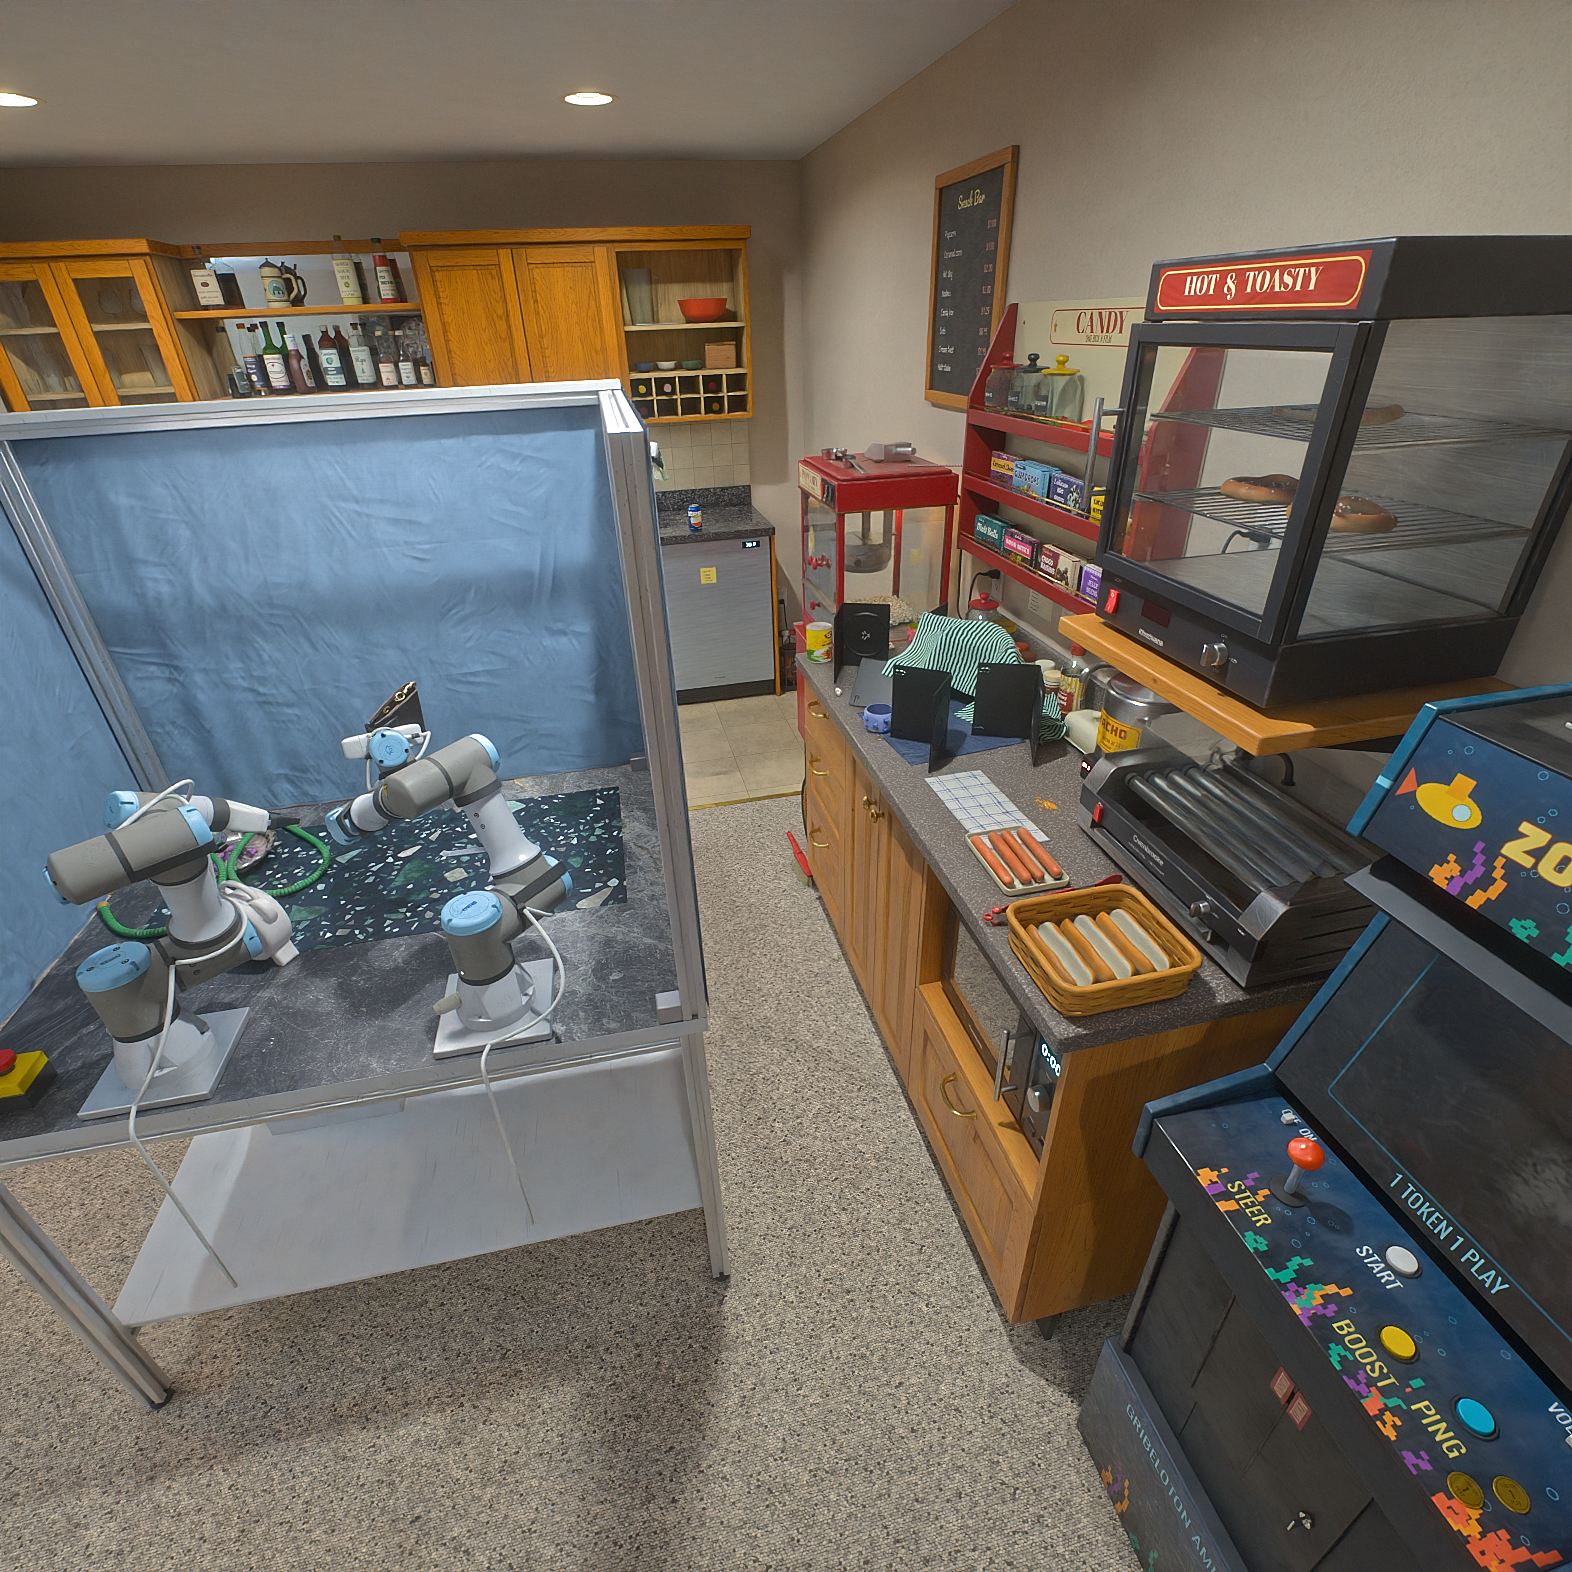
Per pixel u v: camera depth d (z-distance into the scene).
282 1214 1.663
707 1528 1.383
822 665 2.386
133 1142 1.161
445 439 1.661
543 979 1.403
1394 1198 0.850
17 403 3.306
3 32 1.830
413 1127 1.838
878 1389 1.557
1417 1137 0.840
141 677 1.757
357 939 1.533
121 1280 1.780
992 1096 1.559
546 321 3.590
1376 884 0.823
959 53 2.217
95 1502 1.433
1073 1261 1.478
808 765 2.431
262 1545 1.377
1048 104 1.861
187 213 3.382
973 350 2.359
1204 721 1.041
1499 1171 0.769
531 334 3.599
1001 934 1.335
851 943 2.418
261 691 1.828
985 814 1.648
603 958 1.468
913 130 2.562
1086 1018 1.171
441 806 1.954
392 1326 1.683
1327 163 1.211
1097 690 1.974
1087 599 1.779
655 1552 1.357
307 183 3.423
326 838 1.844
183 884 1.132
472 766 1.278
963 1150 1.682
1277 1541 1.000
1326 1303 0.796
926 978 1.818
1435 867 0.747
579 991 1.397
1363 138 1.151
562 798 1.967
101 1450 1.502
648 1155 1.758
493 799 1.304
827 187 3.439
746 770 3.718
